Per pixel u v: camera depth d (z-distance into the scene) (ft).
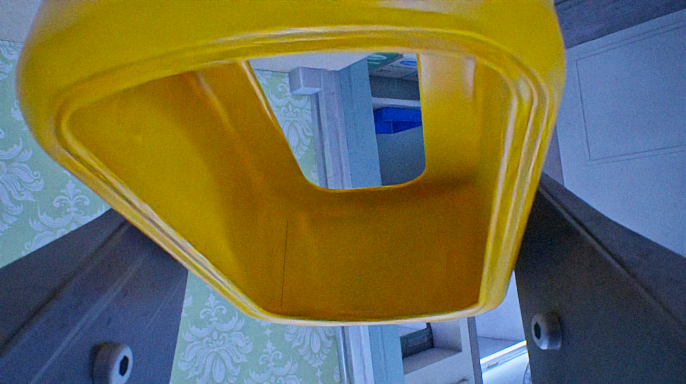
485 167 0.353
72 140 0.193
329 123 2.740
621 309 0.219
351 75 3.682
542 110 0.173
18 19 1.798
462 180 0.426
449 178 0.426
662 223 7.589
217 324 2.358
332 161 2.722
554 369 0.284
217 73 0.320
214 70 0.318
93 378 0.232
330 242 0.457
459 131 0.369
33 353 0.191
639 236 0.244
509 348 15.177
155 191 0.271
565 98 8.630
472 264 0.400
